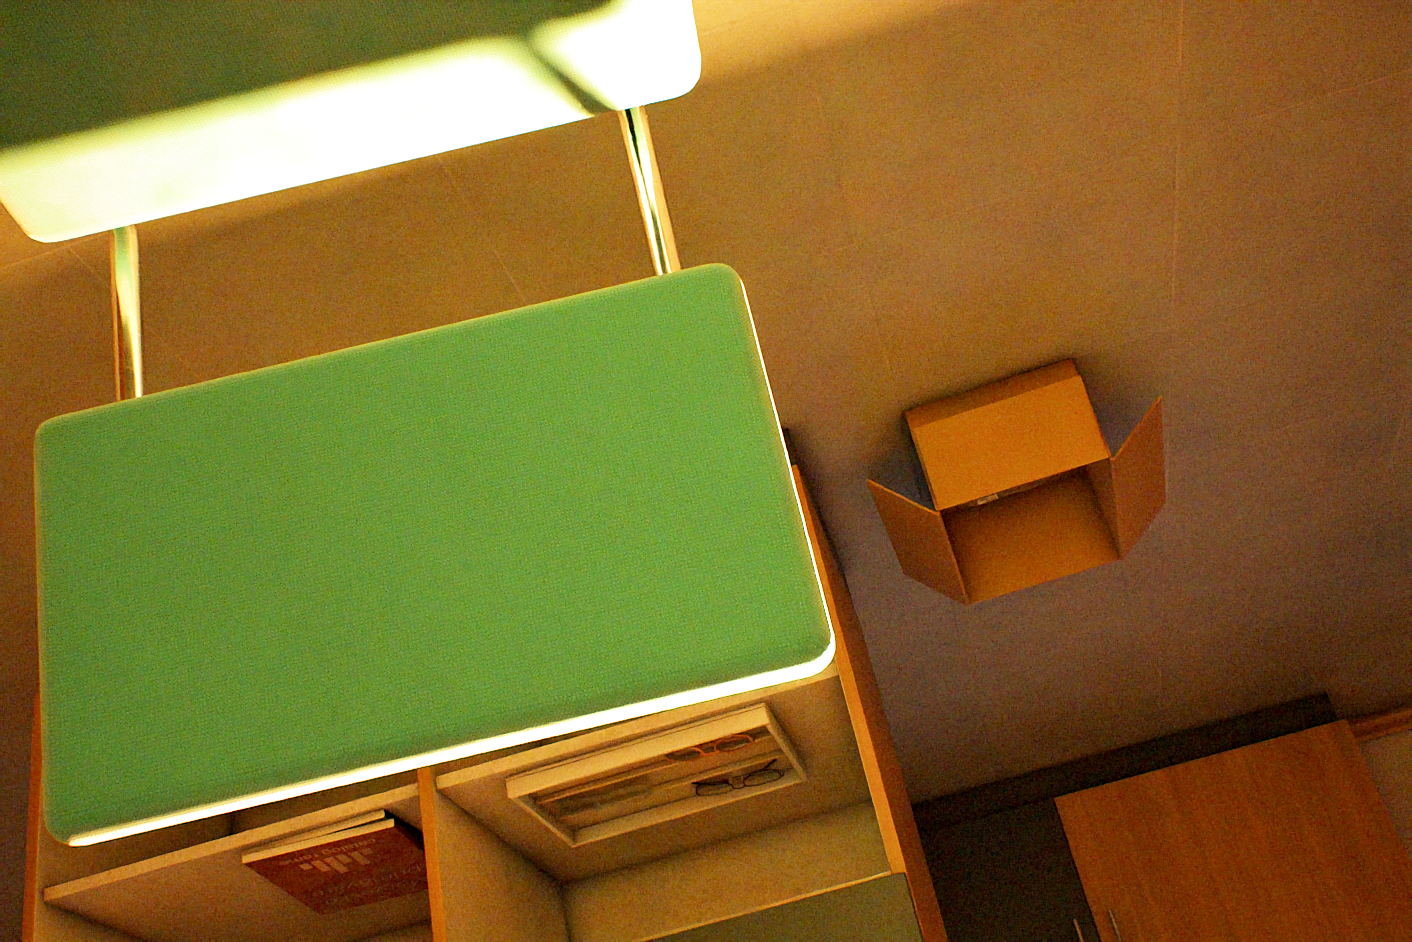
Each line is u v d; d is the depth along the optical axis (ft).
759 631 2.530
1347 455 8.464
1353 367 7.653
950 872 11.618
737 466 2.654
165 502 2.732
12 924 10.476
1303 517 9.035
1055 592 9.241
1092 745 11.785
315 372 2.811
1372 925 10.728
